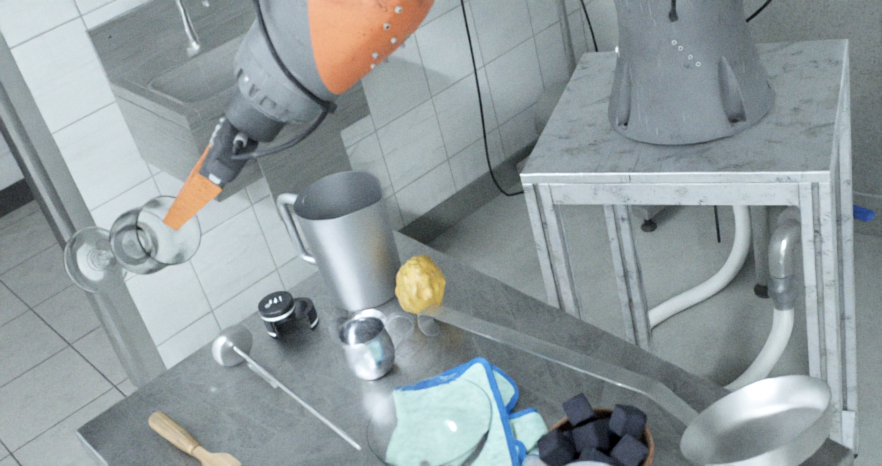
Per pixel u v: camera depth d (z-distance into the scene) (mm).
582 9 3244
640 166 1494
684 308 2599
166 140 2249
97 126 2361
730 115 1524
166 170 2356
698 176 1452
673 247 2829
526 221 3084
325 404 1251
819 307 1522
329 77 988
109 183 2419
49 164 2316
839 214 1815
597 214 3033
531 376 1212
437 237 3118
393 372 1271
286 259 2803
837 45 1654
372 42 963
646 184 1490
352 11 941
